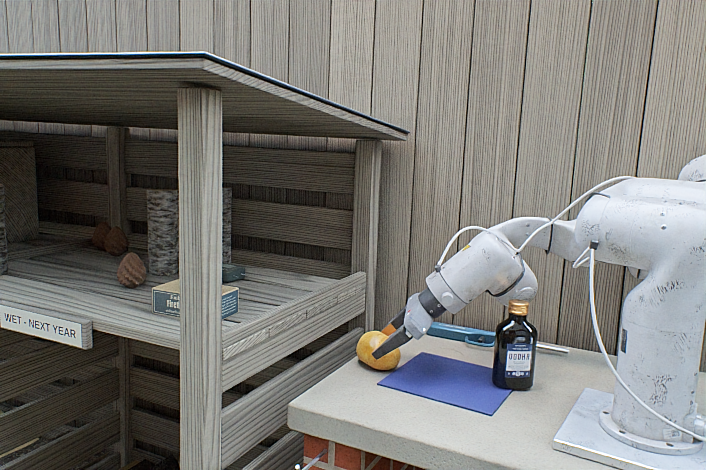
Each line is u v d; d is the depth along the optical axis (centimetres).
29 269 133.7
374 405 93.0
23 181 161.0
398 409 92.0
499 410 93.0
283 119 114.4
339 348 126.2
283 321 105.5
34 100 125.0
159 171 160.1
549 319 125.4
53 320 104.9
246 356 97.1
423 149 132.4
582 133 117.8
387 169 136.8
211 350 88.6
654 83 111.4
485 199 127.8
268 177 145.2
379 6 132.6
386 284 140.8
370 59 135.1
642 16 110.9
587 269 120.8
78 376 185.1
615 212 82.0
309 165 139.8
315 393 96.3
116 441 175.3
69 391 159.1
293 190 148.6
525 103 121.8
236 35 149.8
